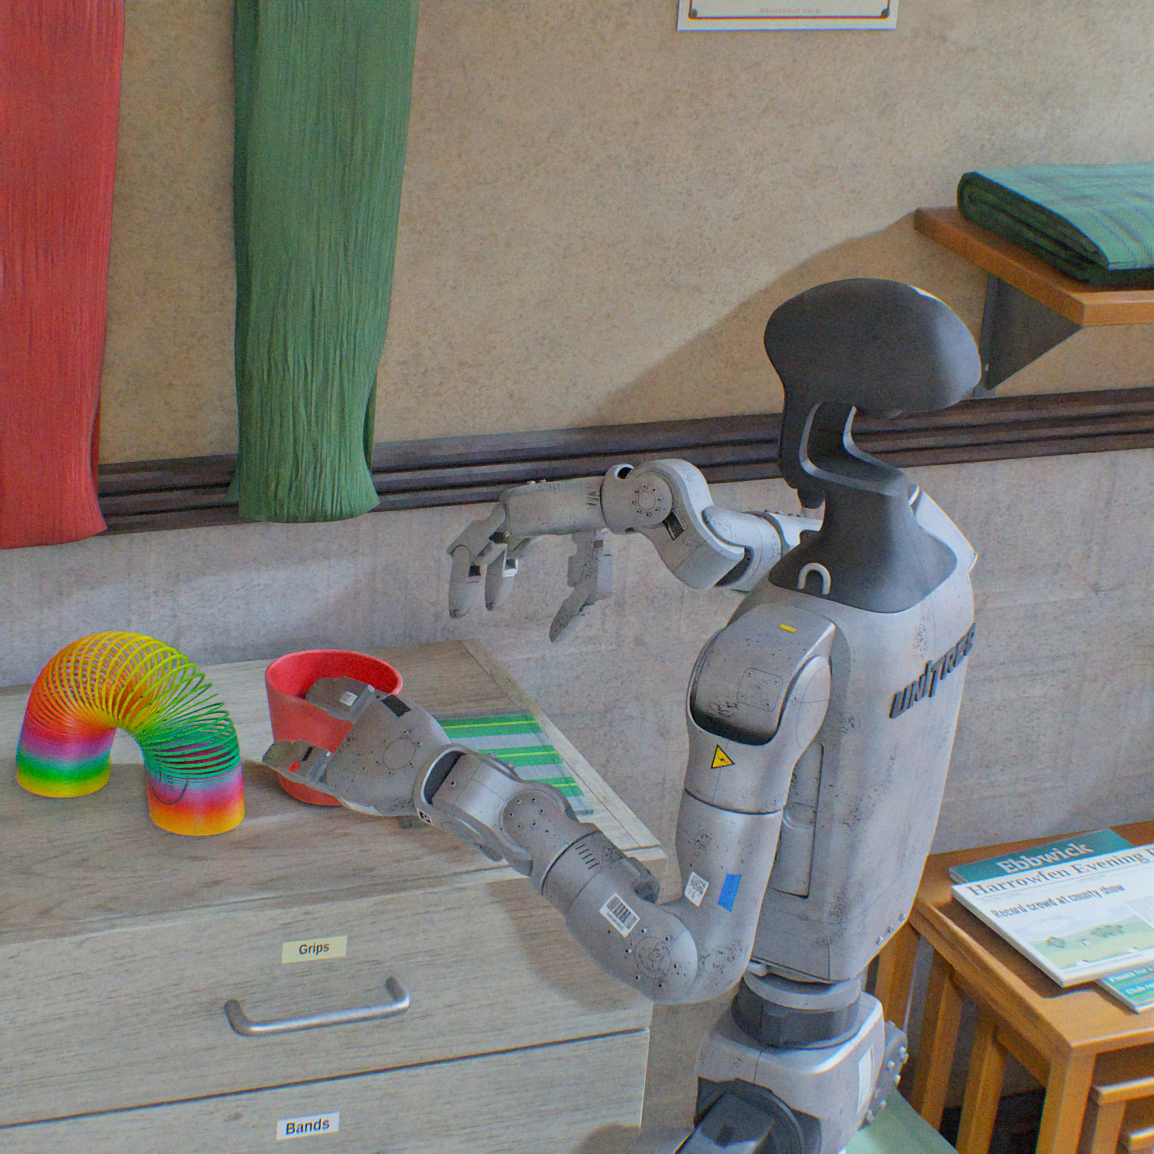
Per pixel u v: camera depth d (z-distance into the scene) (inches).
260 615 98.59
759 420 102.85
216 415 94.95
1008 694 113.24
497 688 97.47
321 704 82.32
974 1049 113.13
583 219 97.46
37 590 94.86
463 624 101.97
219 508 95.54
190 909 82.21
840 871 75.22
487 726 94.34
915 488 80.86
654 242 98.90
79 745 87.11
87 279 87.54
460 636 102.12
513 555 88.00
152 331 92.85
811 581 74.08
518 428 99.70
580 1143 90.67
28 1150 82.51
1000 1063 112.83
